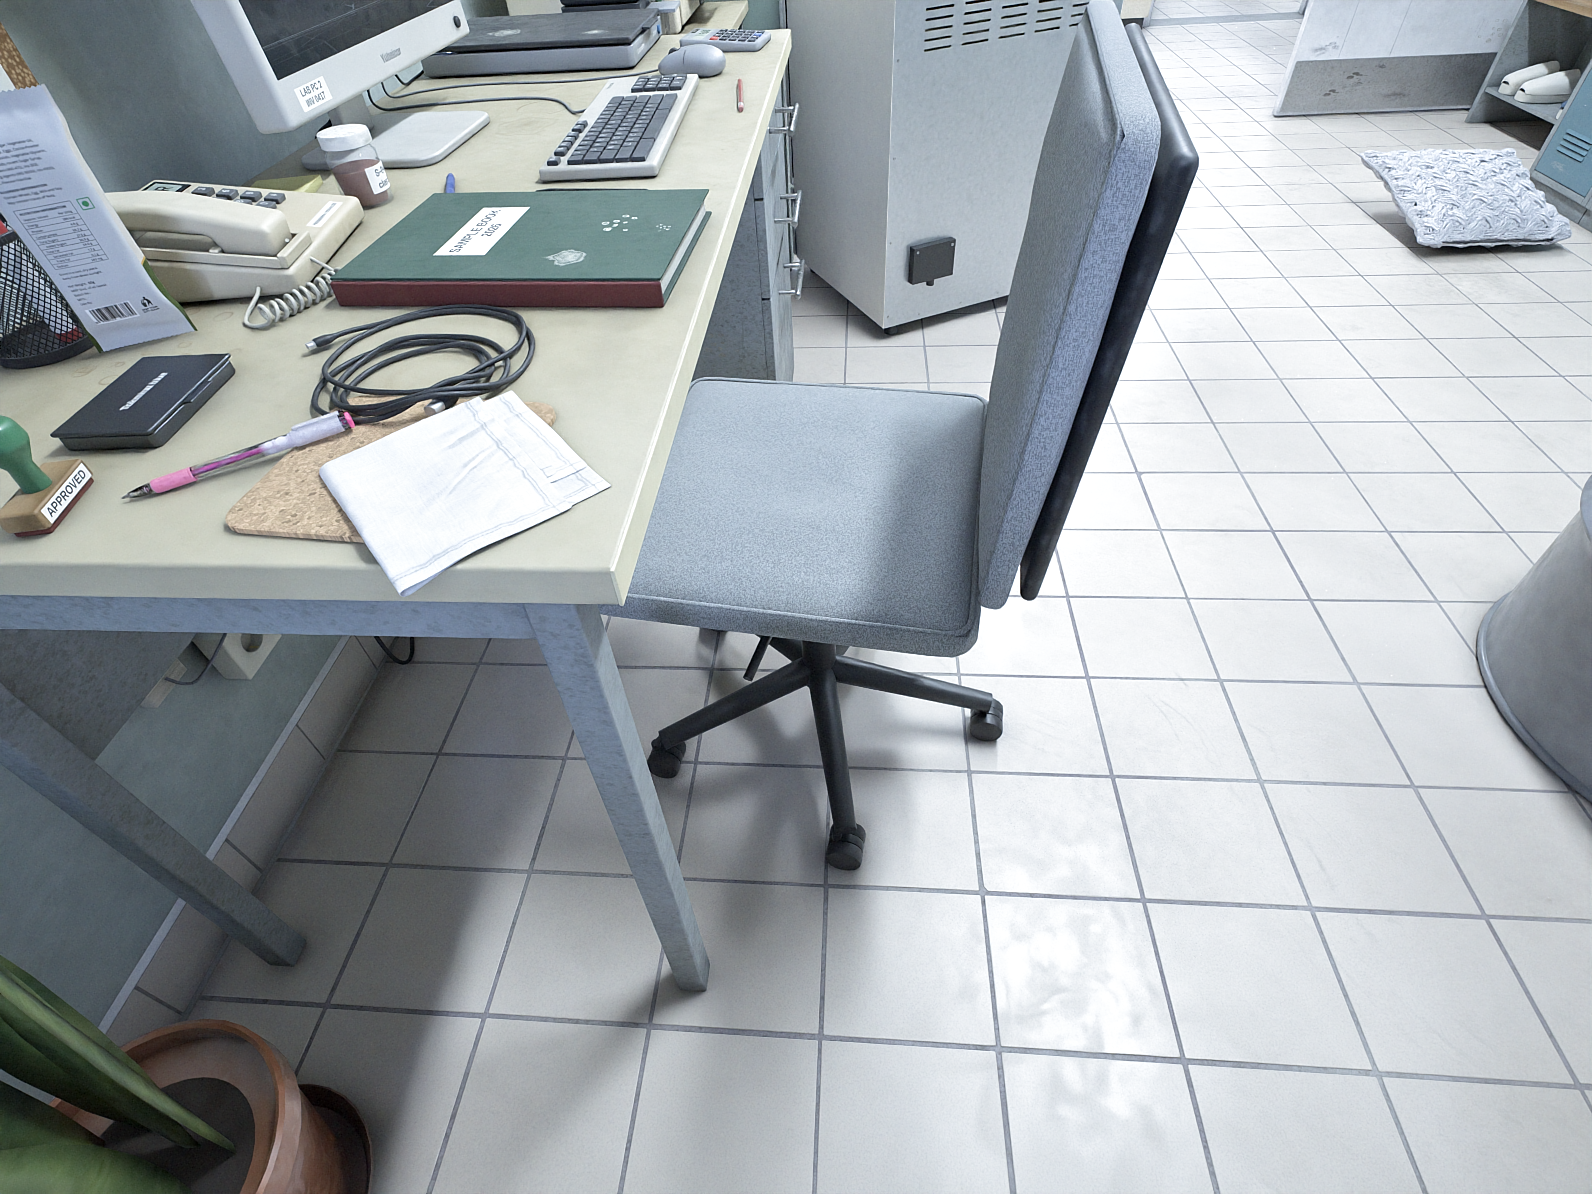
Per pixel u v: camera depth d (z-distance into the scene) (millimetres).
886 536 875
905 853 1105
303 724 1213
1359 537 1503
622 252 712
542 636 527
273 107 842
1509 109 3093
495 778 1229
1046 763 1194
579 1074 933
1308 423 1772
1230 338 2054
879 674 1194
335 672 1286
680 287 712
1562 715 1116
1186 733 1218
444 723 1310
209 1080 767
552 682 1360
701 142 1019
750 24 2051
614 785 655
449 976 1021
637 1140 883
